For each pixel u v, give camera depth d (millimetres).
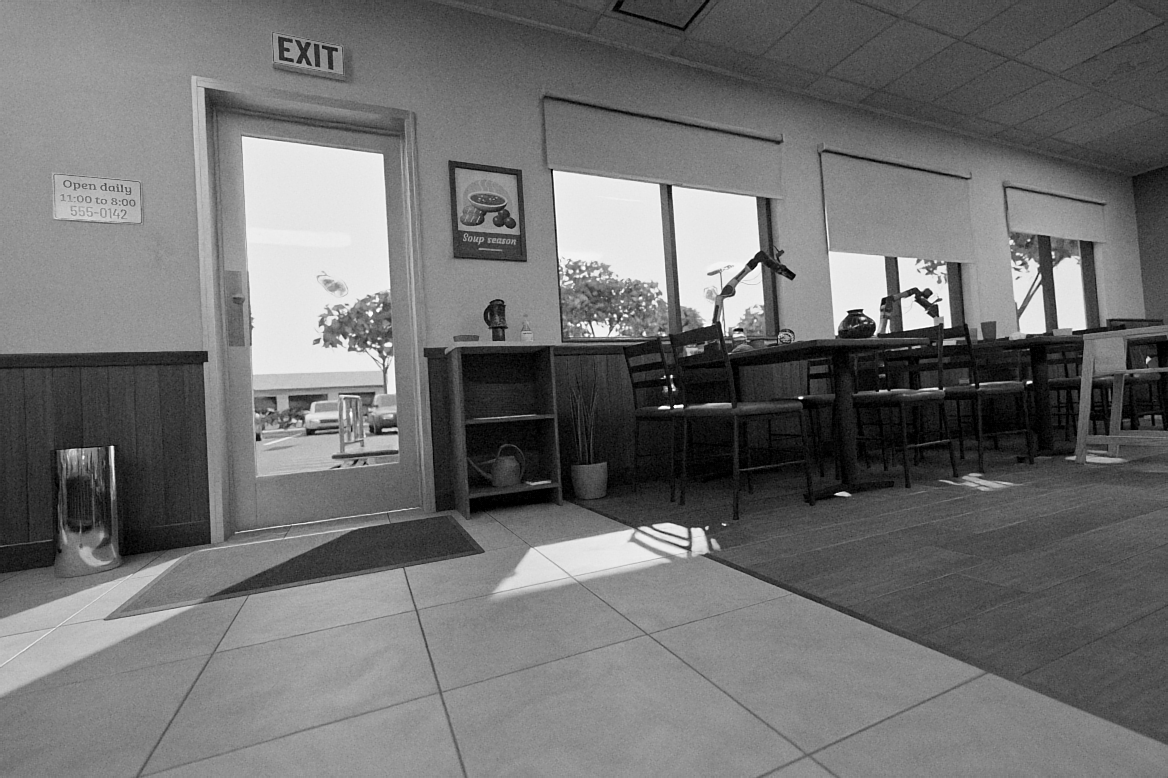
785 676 961
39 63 2194
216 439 2369
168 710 980
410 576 1690
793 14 3200
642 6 3040
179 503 2307
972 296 4793
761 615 1229
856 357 3289
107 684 1096
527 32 3113
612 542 1942
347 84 2687
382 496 2802
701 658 1047
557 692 957
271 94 2532
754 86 3832
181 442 2321
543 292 3069
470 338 2692
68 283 2196
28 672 1176
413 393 2895
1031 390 3672
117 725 940
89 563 1954
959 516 1995
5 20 2157
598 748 795
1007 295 5024
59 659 1233
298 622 1366
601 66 3310
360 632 1278
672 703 899
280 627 1341
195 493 2332
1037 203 5280
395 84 2785
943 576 1400
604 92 3309
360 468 2762
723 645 1095
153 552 2248
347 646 1205
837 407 2534
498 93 3019
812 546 1736
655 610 1297
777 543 1795
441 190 2856
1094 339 2863
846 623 1159
